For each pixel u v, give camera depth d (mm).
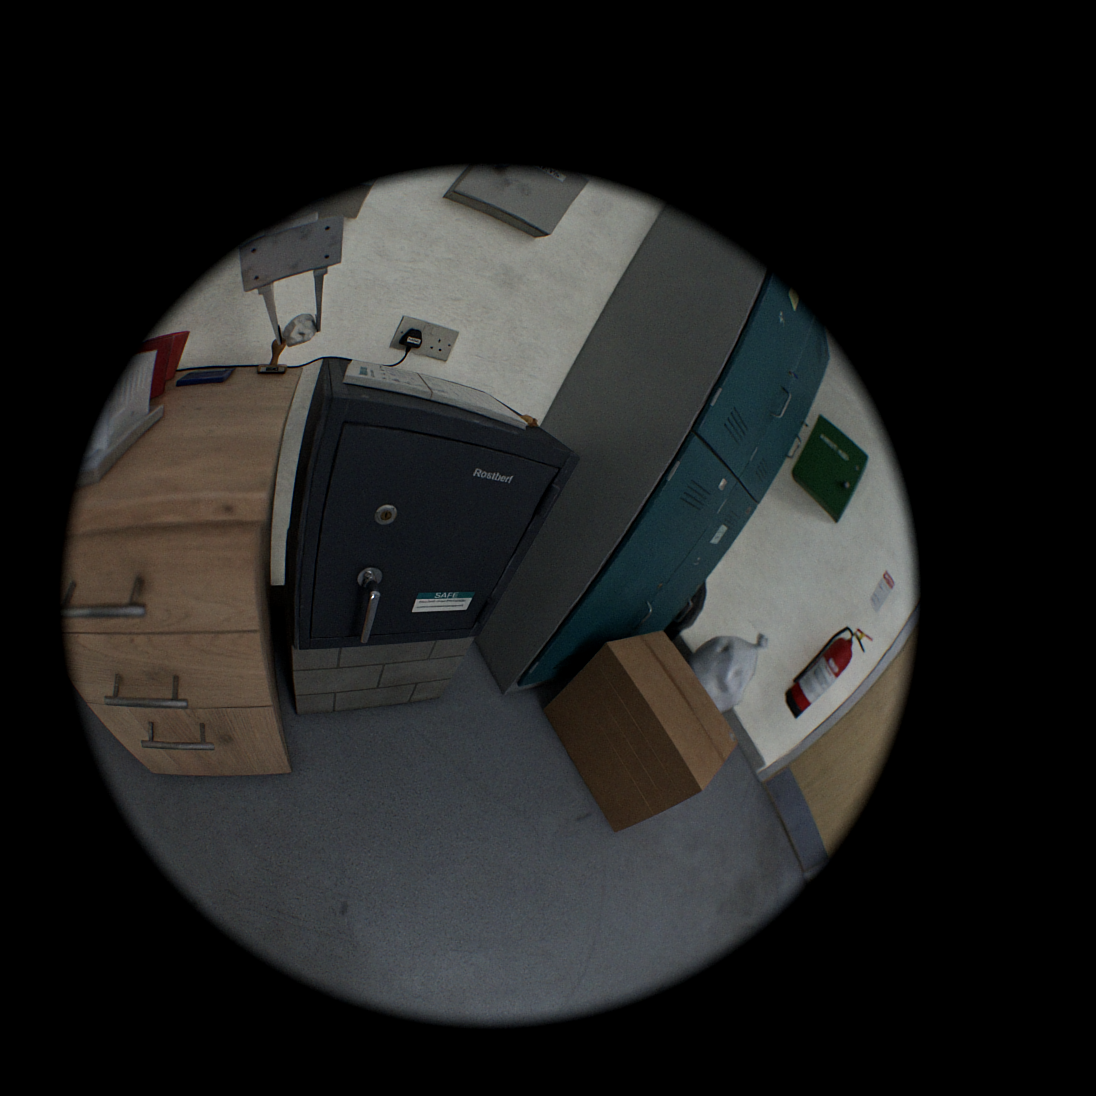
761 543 1346
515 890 618
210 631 273
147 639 222
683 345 518
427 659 820
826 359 491
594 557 802
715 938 485
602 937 527
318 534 440
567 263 536
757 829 958
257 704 386
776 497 1237
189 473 168
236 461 202
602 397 736
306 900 413
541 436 538
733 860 802
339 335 520
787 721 1166
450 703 1002
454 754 879
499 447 471
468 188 271
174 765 388
